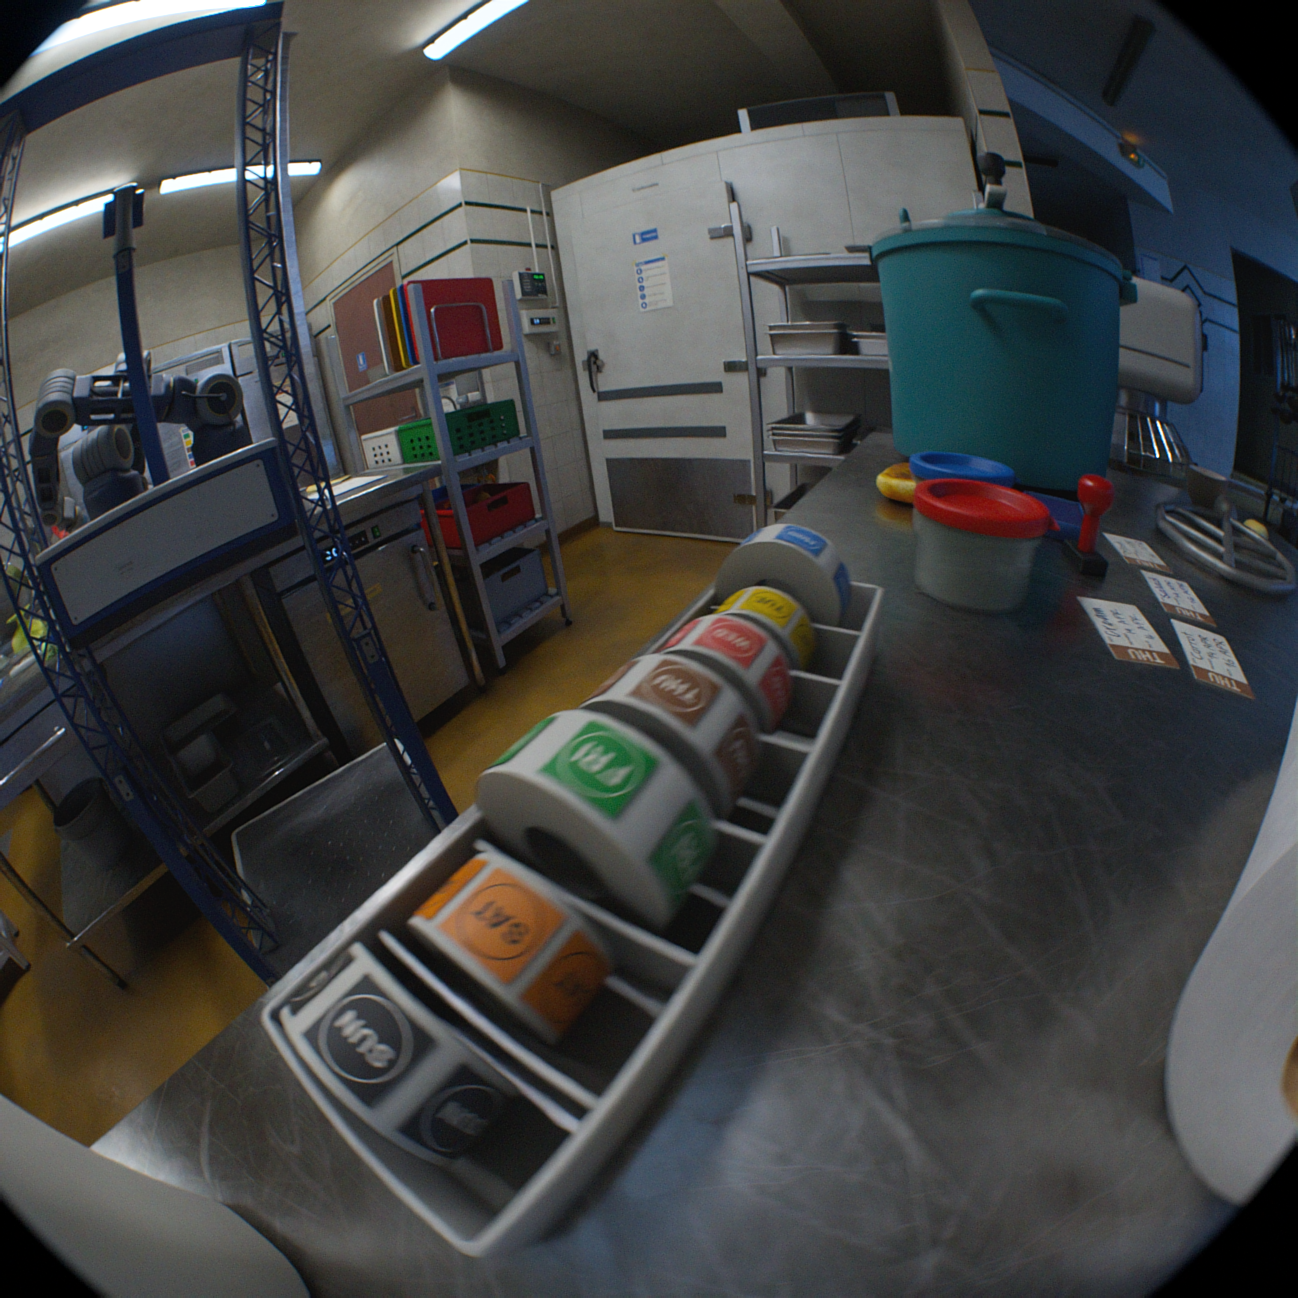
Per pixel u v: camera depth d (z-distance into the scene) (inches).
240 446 31.01
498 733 65.78
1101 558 10.28
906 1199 2.04
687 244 82.54
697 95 85.63
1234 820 3.48
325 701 52.41
